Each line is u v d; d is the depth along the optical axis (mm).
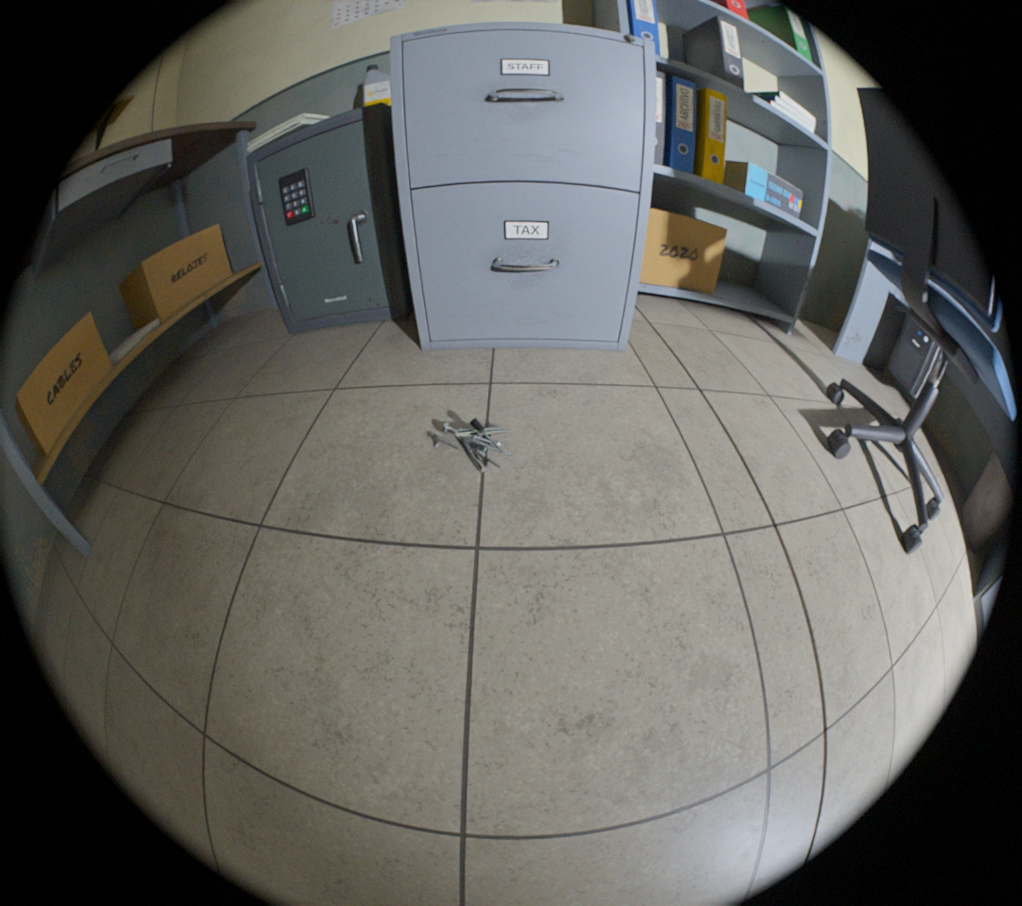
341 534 368
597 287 579
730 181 643
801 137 350
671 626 277
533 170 421
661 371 625
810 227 557
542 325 647
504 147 390
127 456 468
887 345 690
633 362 648
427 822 135
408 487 423
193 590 276
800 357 746
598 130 353
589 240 511
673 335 760
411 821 134
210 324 1096
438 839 120
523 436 490
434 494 415
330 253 682
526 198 460
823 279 896
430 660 266
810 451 446
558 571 336
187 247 581
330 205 586
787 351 765
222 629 250
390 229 653
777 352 749
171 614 238
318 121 423
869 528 299
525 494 413
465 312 628
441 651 273
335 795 140
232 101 379
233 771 116
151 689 138
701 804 117
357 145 480
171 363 890
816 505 358
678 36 297
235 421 544
